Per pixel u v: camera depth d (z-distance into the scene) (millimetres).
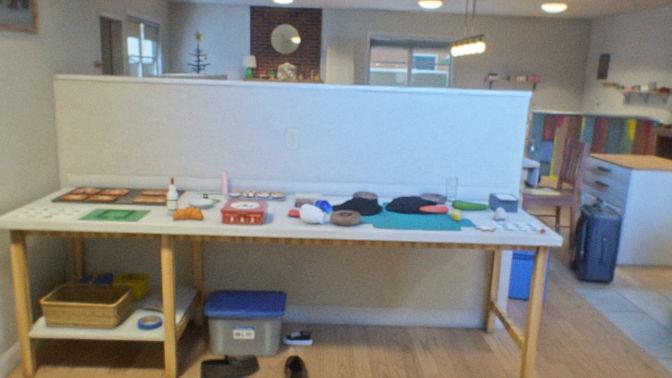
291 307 3176
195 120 2949
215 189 3000
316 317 3188
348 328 3148
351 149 2995
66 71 3036
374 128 2973
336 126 2967
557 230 5140
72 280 3126
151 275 3127
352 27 10509
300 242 2433
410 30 10537
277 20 10447
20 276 2433
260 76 10395
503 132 2989
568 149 4981
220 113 2943
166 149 2979
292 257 3118
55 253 2979
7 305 2534
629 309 3566
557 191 4963
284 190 3008
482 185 3048
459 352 2921
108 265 3110
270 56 10584
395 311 3190
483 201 3018
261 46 10545
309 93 2929
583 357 2918
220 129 2961
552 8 8569
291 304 3177
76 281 3047
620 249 4422
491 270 3101
